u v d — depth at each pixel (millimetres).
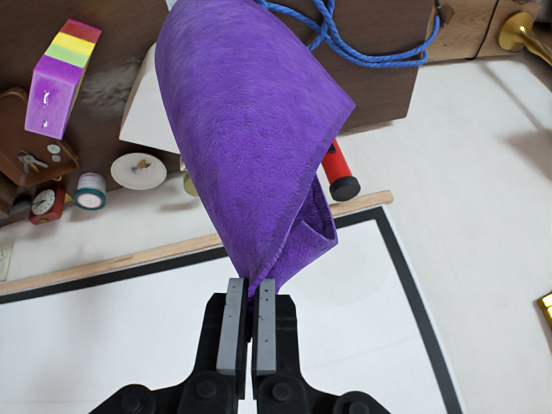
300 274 491
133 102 370
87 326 474
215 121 129
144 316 478
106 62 382
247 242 109
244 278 103
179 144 147
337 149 530
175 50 164
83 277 528
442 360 390
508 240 486
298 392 67
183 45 160
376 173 597
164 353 442
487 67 758
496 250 480
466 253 487
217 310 94
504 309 425
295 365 79
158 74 191
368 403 64
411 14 419
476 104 677
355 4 394
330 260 498
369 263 486
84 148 502
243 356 82
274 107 136
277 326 90
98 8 313
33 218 511
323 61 474
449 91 709
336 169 505
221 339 81
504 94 691
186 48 157
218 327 89
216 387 67
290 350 83
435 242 506
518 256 467
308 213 137
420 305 439
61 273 528
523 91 693
